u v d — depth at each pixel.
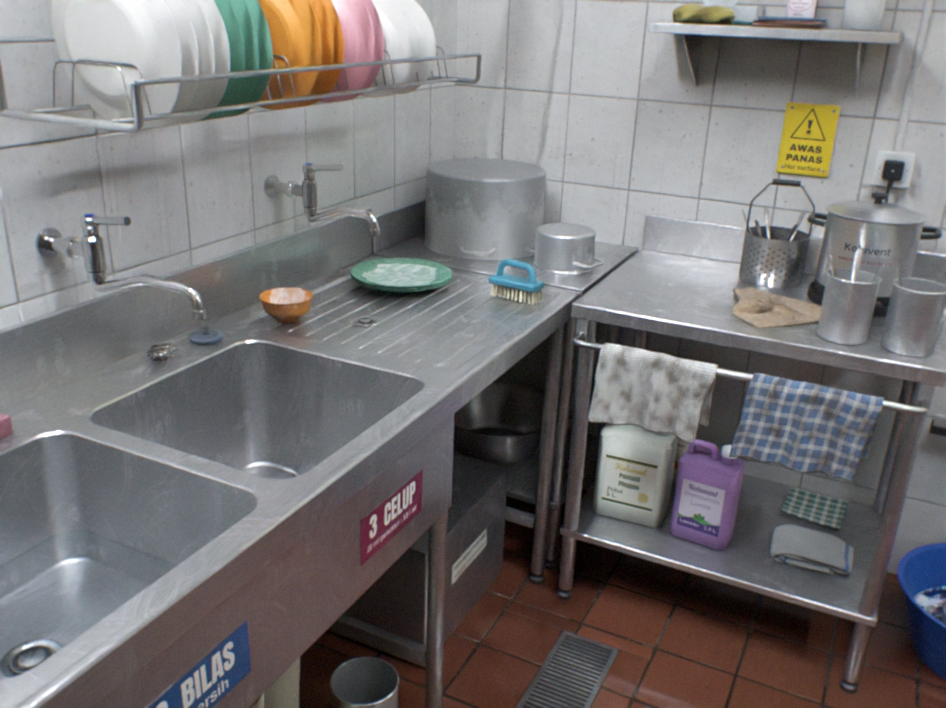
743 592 2.469
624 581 2.499
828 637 2.304
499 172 2.430
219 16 1.312
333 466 1.334
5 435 1.382
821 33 1.993
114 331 1.657
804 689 2.124
